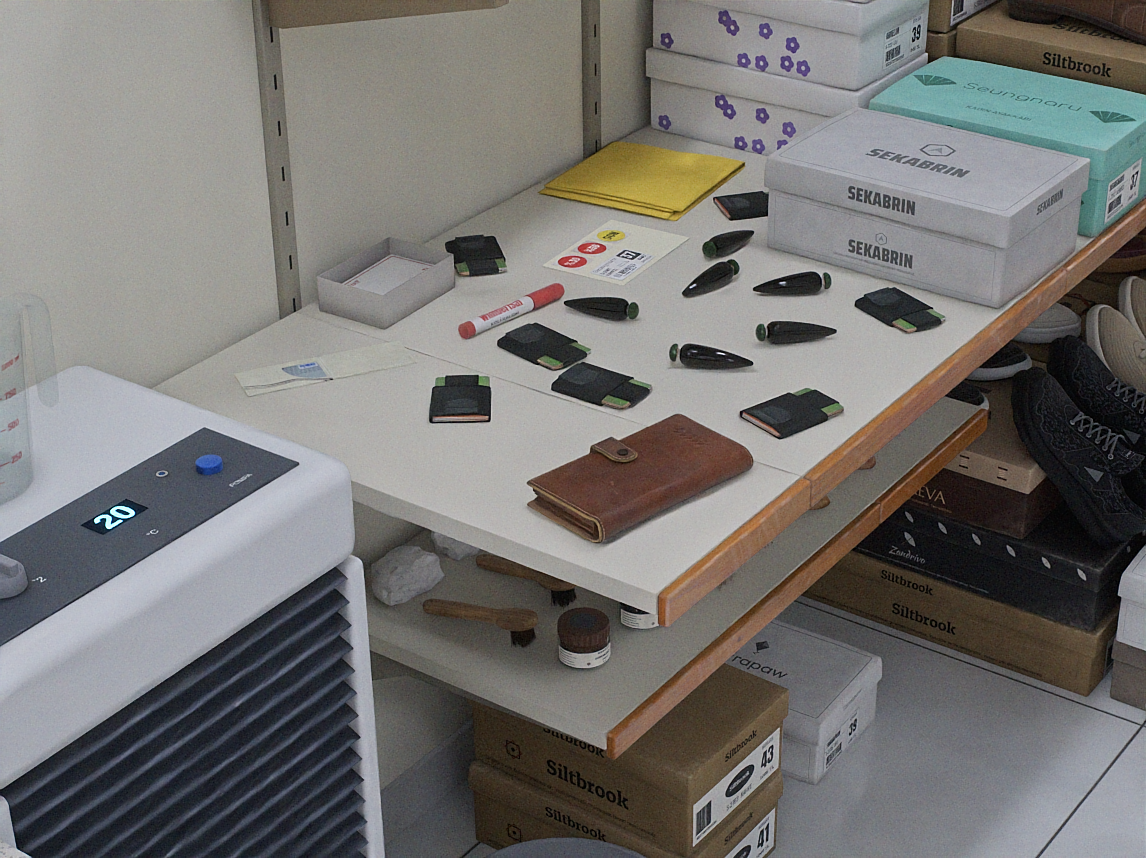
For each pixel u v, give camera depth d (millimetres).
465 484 1955
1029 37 2662
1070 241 2367
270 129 2174
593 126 2658
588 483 1896
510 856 2260
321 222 2298
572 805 2594
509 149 2545
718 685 2596
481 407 2067
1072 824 2739
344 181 2311
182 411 1854
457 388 2101
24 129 1921
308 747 1846
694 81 2667
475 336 2224
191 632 1665
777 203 2377
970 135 2402
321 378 2140
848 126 2433
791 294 2296
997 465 2903
